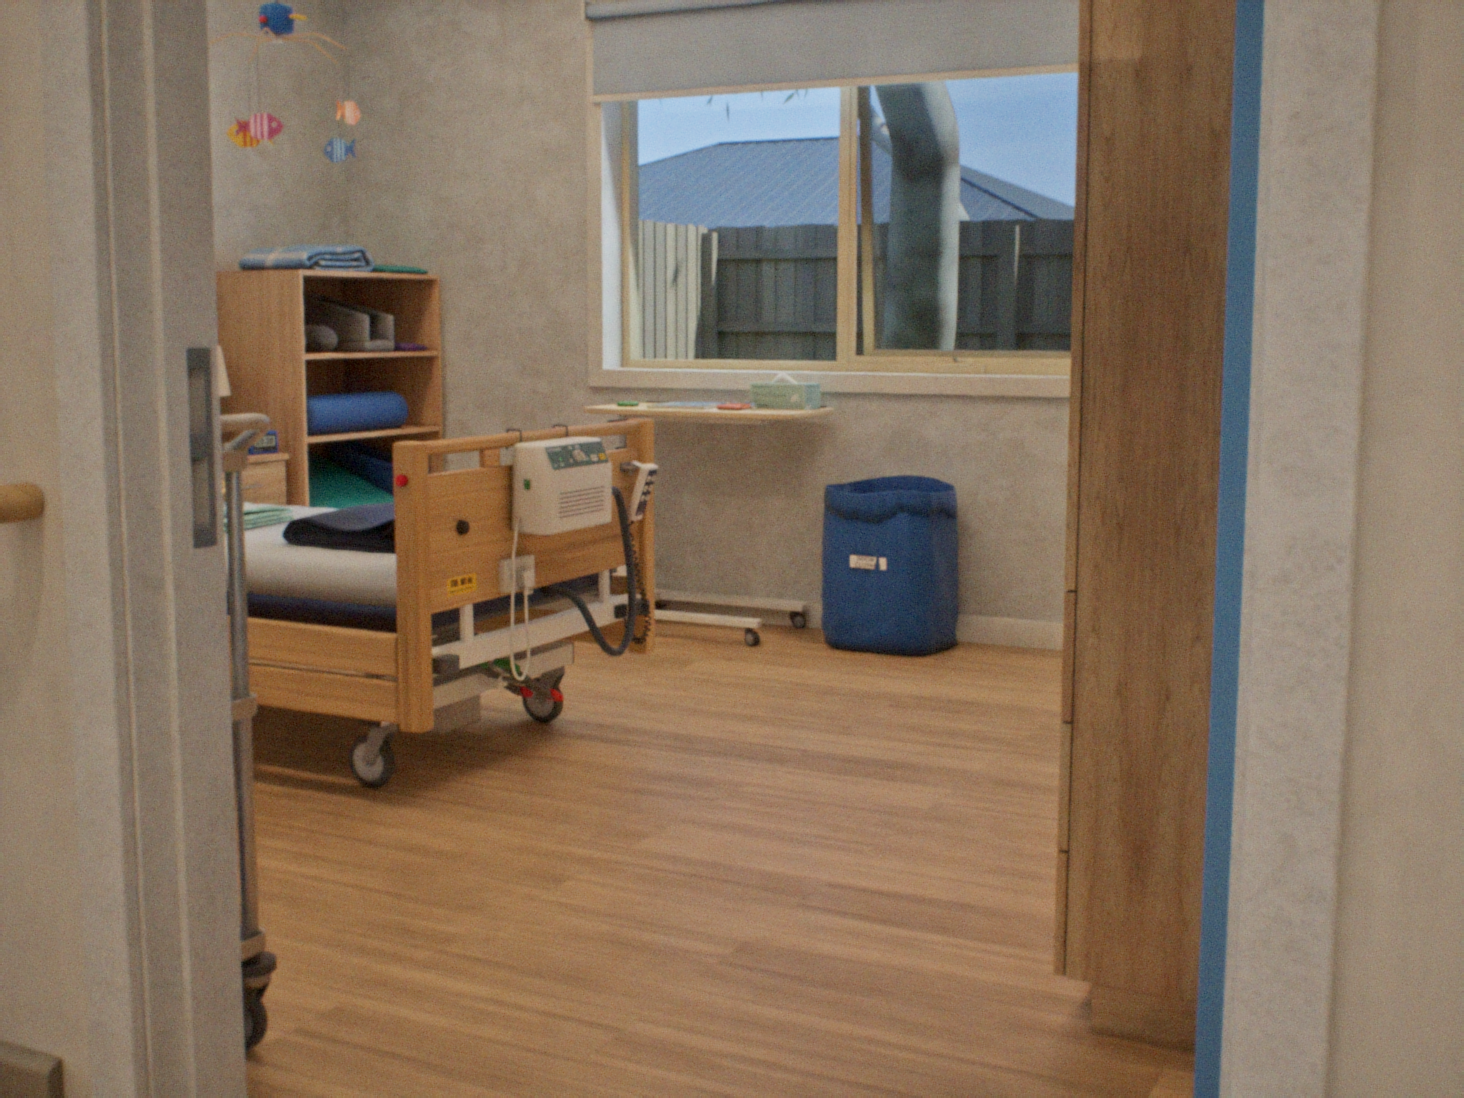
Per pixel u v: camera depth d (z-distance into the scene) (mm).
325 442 6636
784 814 3699
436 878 3265
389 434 6265
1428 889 1101
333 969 2803
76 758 1639
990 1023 2595
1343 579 1086
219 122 6042
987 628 5657
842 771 4054
